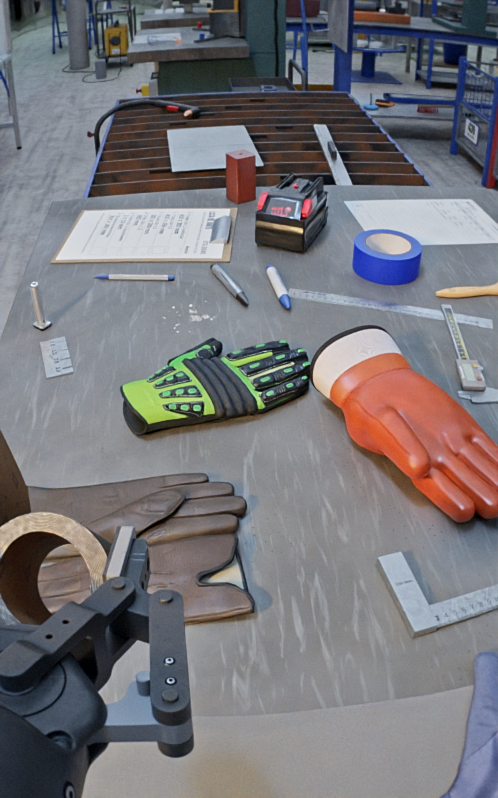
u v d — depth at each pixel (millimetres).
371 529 695
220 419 822
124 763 493
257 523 703
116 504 703
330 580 646
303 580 647
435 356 930
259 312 1013
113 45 6382
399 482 747
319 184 1187
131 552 263
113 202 1347
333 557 668
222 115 2227
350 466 767
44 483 744
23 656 187
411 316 1008
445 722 519
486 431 810
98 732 183
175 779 484
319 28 3751
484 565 654
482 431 761
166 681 191
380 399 765
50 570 632
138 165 1850
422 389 784
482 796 450
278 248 1174
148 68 6440
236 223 1255
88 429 814
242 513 704
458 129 4118
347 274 1104
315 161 1896
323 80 5895
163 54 2812
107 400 856
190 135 1994
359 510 716
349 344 828
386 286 1076
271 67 2997
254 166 1294
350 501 726
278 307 1023
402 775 483
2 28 3845
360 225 1253
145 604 233
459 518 678
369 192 1385
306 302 1035
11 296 2797
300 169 1813
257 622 610
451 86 6015
